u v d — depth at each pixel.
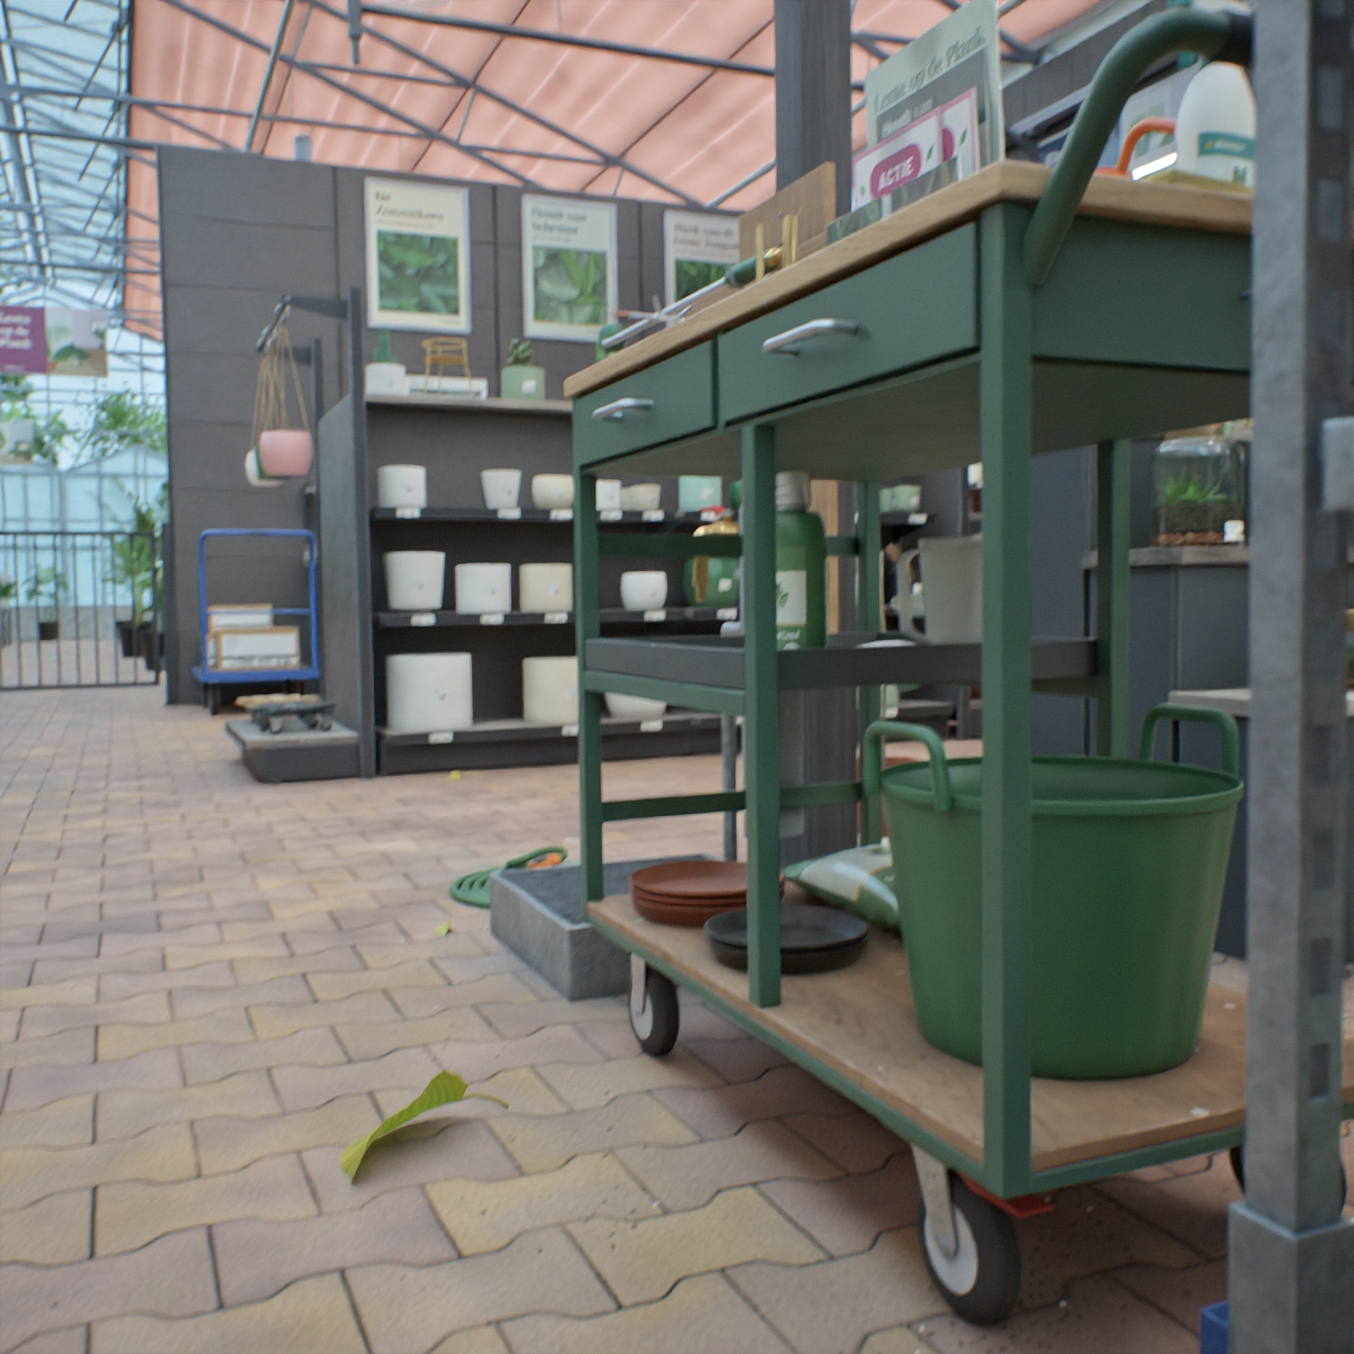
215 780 4.431
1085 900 1.053
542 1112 1.511
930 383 1.030
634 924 1.630
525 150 11.756
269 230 7.890
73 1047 1.758
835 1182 1.320
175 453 7.739
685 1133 1.446
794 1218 1.244
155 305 22.213
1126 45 0.820
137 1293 1.126
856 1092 1.120
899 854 1.169
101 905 2.595
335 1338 1.052
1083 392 1.087
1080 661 1.457
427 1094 1.435
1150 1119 1.003
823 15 2.212
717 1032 1.781
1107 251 0.947
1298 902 0.610
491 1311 1.089
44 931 2.393
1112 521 1.434
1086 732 2.418
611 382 1.632
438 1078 1.442
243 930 2.379
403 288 8.209
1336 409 0.607
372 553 4.800
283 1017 1.873
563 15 9.408
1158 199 0.942
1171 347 0.974
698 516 4.958
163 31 11.735
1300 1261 0.613
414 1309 1.094
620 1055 1.697
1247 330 1.002
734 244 9.078
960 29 1.642
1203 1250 1.173
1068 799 1.330
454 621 4.550
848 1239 1.202
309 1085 1.607
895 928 1.505
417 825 3.475
